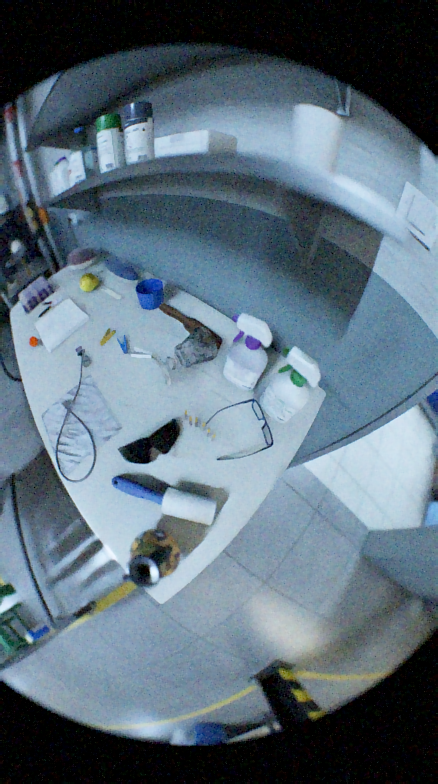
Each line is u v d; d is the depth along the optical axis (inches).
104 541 12.64
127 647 21.24
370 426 15.69
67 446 16.37
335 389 18.11
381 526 33.62
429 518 22.71
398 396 11.36
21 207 47.86
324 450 24.83
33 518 37.71
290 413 15.38
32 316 26.70
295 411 14.88
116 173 6.13
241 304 21.55
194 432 17.32
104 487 14.89
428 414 48.67
